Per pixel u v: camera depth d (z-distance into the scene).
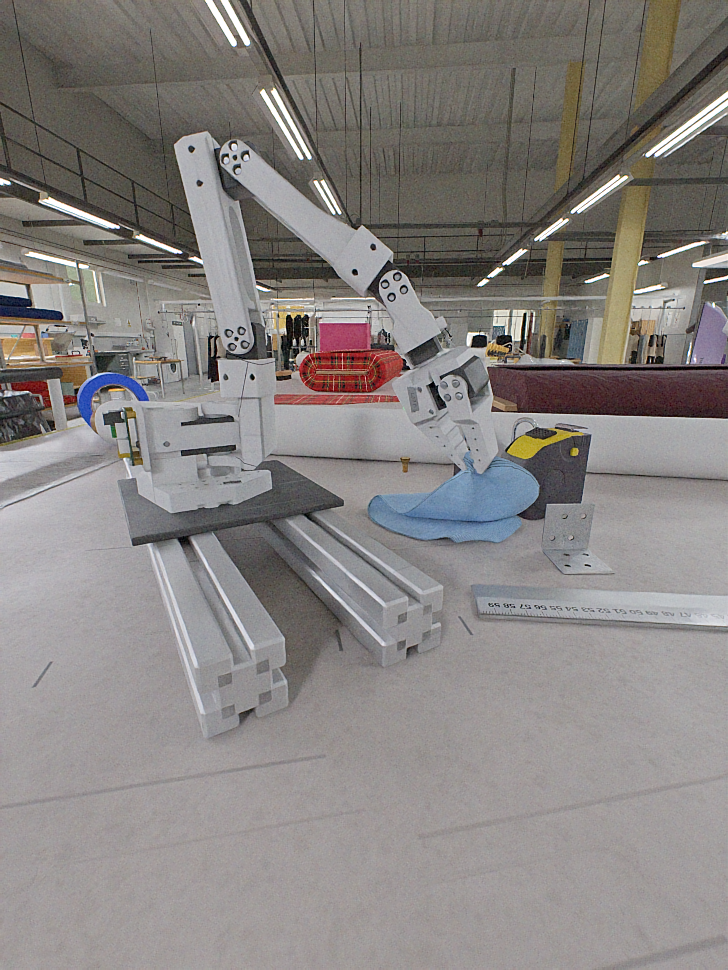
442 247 16.224
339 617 0.289
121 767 0.191
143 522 0.329
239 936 0.137
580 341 14.415
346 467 0.656
